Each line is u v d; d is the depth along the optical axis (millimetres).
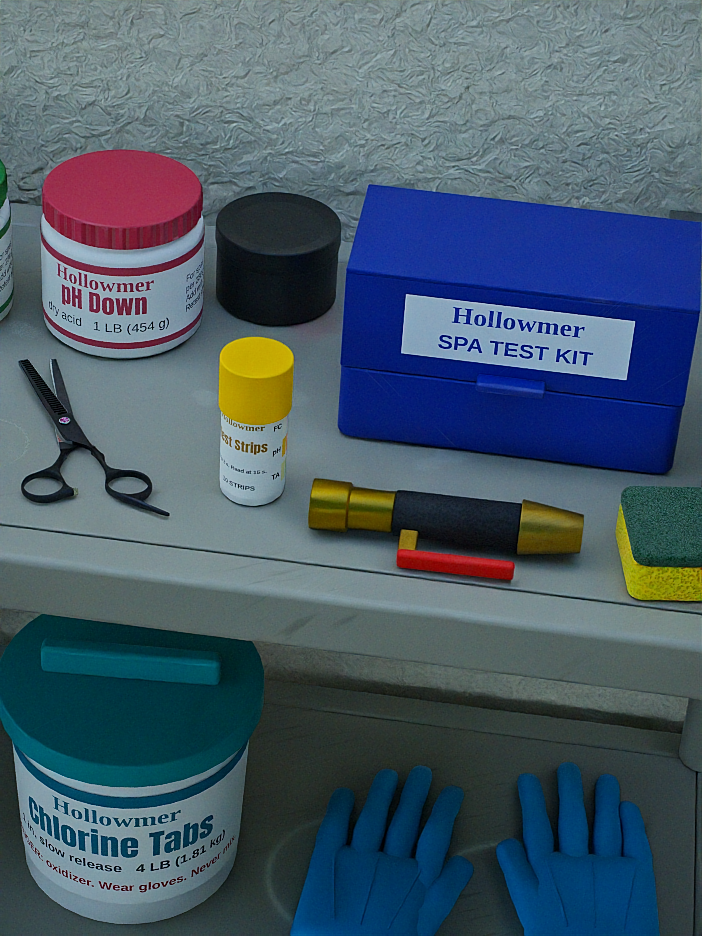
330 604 1248
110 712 1508
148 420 1371
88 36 1513
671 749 1752
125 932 1574
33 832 1562
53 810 1524
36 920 1578
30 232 1538
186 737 1493
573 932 1567
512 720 1768
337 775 1709
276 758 1720
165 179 1412
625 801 1686
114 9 1499
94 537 1281
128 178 1410
